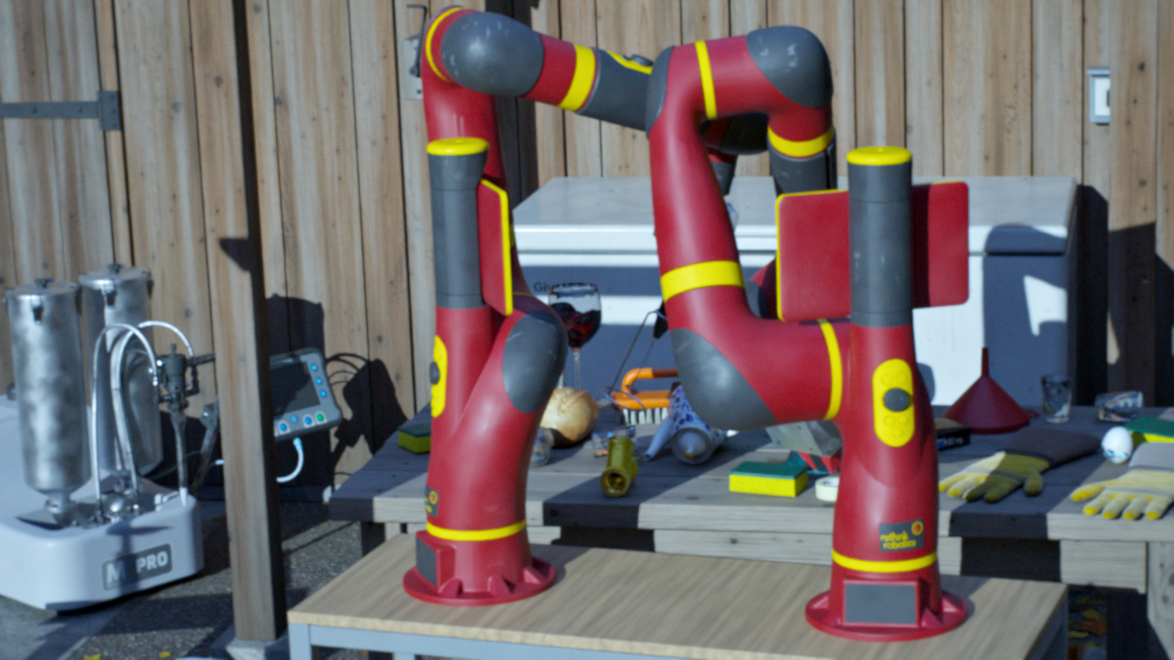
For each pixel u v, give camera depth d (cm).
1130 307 520.4
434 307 665.2
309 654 363.1
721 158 386.3
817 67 353.8
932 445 347.0
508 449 360.9
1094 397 637.1
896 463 342.2
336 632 361.0
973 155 629.7
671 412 419.1
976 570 392.2
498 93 359.5
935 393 572.4
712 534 399.1
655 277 578.9
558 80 359.1
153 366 598.6
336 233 665.9
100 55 667.7
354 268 667.1
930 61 626.7
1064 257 561.3
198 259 674.9
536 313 365.1
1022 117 625.4
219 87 547.5
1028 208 579.1
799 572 370.7
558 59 358.8
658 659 345.5
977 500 390.9
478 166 355.8
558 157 648.4
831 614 347.7
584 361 586.5
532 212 596.2
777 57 352.3
